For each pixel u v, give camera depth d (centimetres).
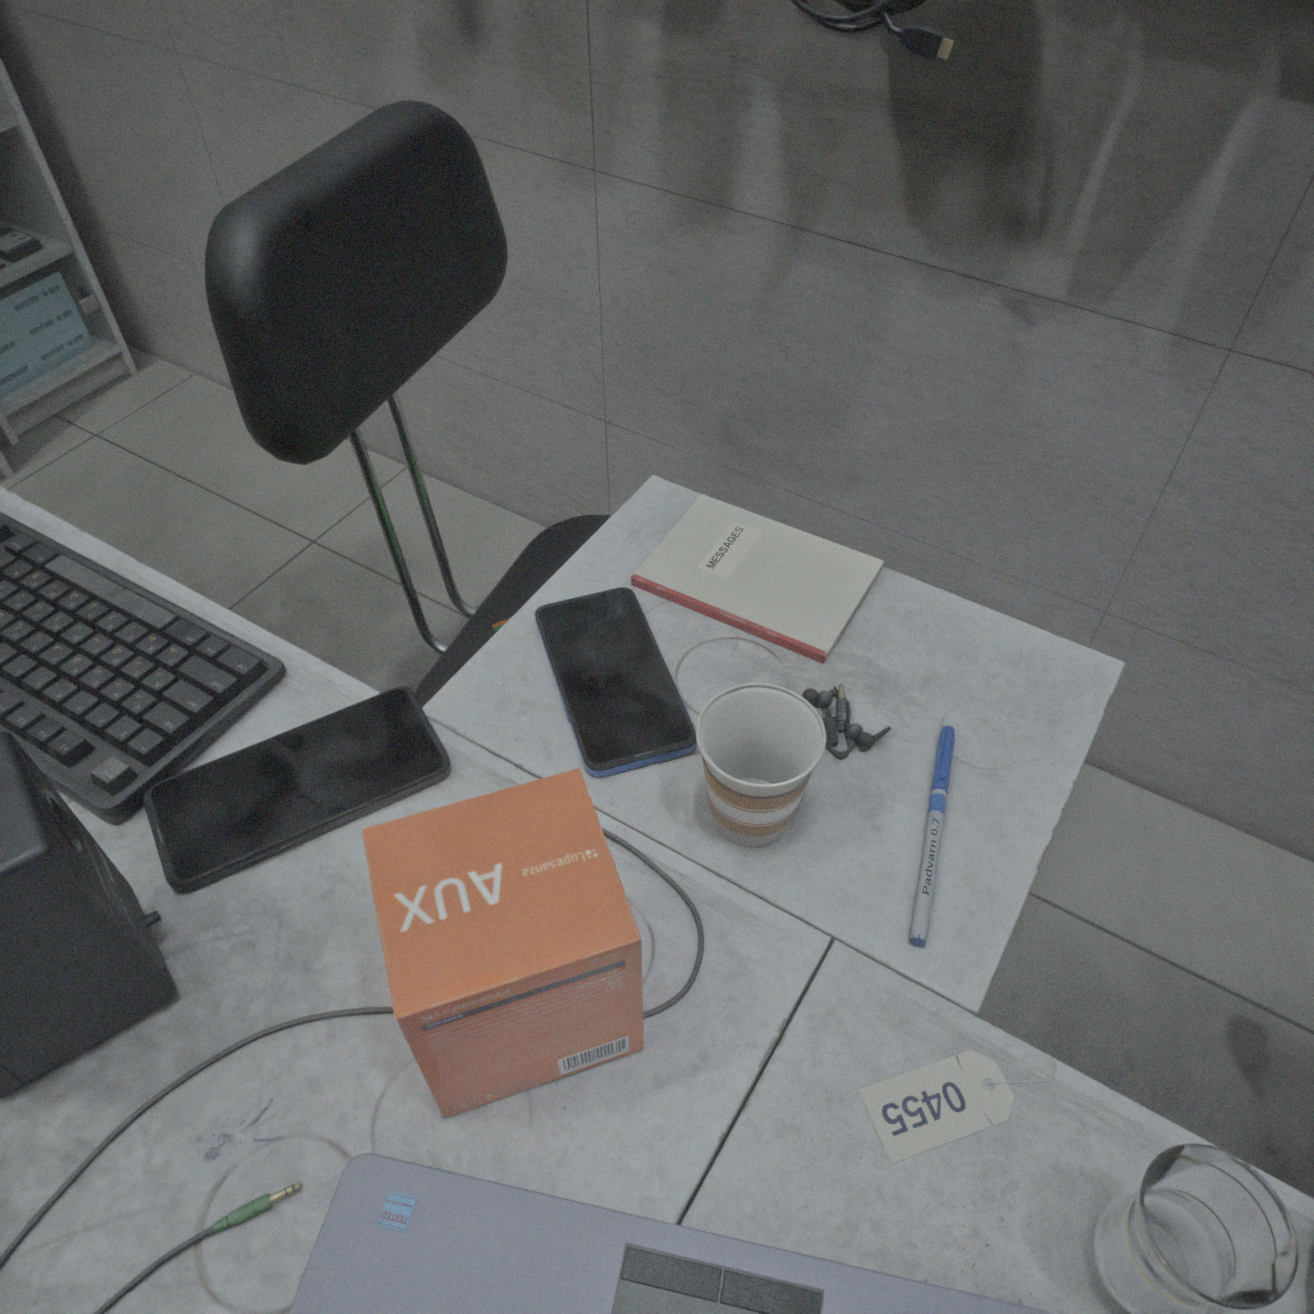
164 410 211.9
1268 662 126.3
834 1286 42.6
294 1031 51.2
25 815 41.7
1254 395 106.8
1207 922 136.8
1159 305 106.0
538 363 161.4
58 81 180.2
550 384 163.0
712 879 56.9
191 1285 43.9
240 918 55.2
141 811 59.7
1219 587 123.2
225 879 56.8
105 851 57.9
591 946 41.2
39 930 43.0
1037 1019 128.1
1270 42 87.4
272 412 80.6
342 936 54.6
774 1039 51.1
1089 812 148.3
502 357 164.9
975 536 137.7
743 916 55.4
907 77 104.8
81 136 187.1
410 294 90.9
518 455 179.1
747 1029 51.4
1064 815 147.9
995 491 131.4
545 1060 47.2
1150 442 116.1
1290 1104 121.5
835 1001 52.3
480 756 62.4
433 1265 43.1
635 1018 47.2
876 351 127.4
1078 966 132.8
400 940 41.4
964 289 116.2
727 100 116.7
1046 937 135.4
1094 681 66.5
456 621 172.7
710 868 57.4
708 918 55.3
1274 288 99.4
